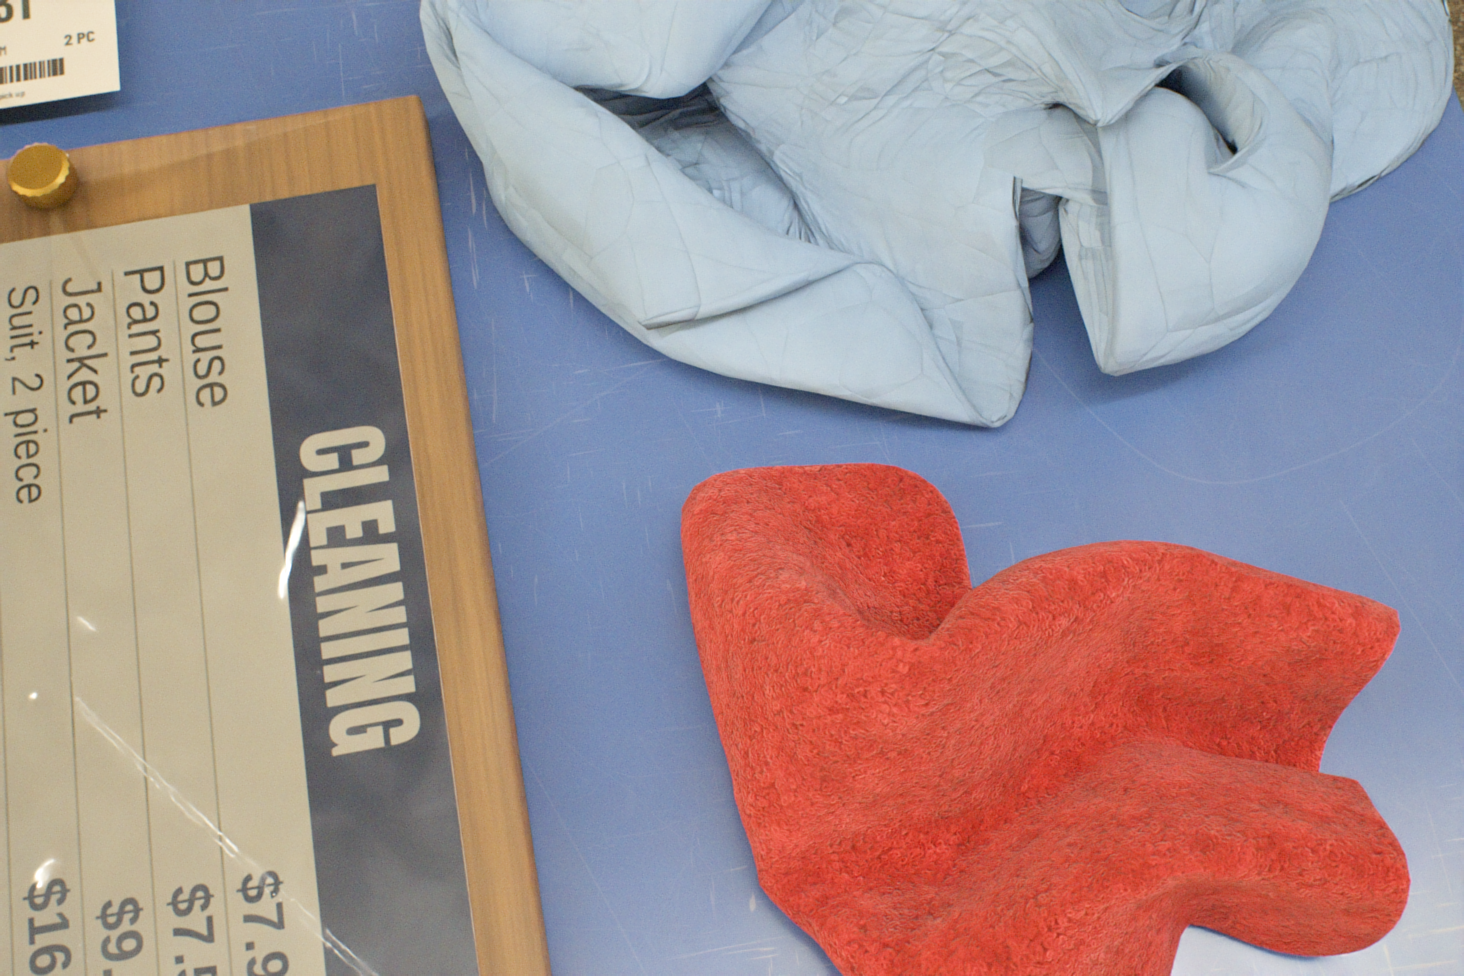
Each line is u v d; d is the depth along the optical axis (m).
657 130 0.490
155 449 0.440
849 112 0.463
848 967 0.392
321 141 0.474
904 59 0.455
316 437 0.441
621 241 0.452
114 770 0.410
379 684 0.418
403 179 0.470
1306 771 0.404
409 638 0.422
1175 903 0.398
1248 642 0.407
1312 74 0.464
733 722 0.408
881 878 0.407
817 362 0.450
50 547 0.430
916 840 0.411
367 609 0.425
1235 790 0.394
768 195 0.479
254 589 0.426
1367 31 0.499
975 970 0.378
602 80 0.460
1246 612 0.401
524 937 0.398
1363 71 0.494
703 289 0.450
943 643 0.379
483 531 0.435
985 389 0.462
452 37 0.467
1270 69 0.465
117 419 0.442
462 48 0.460
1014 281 0.458
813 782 0.394
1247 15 0.497
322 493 0.436
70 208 0.465
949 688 0.382
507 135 0.458
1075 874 0.380
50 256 0.459
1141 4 0.491
